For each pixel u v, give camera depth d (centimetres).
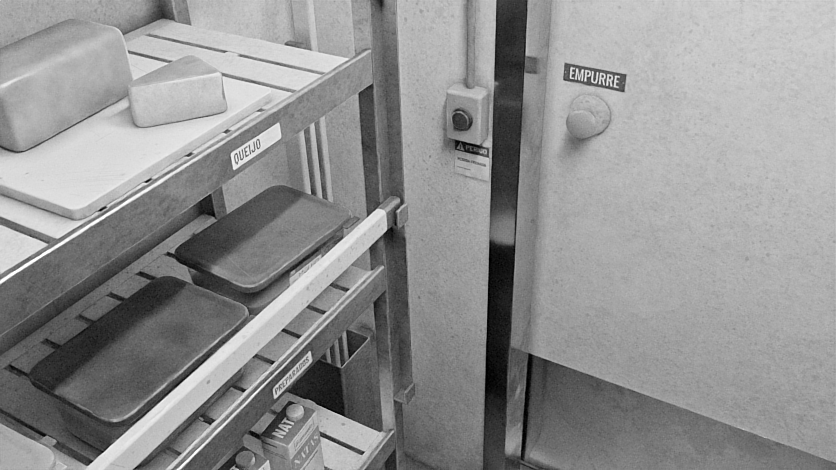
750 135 141.4
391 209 127.2
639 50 143.9
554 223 172.7
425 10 147.8
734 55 135.9
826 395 160.1
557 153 163.4
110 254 81.7
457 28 146.3
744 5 131.1
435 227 174.0
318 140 160.9
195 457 103.5
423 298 187.3
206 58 117.5
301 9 146.2
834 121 133.1
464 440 206.5
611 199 162.4
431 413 207.9
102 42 97.2
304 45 147.2
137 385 100.5
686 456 187.0
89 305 131.5
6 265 76.5
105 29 98.5
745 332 162.2
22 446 92.7
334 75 107.7
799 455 170.6
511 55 142.9
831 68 129.2
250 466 128.5
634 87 147.9
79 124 97.3
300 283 111.2
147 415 91.8
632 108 150.2
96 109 98.8
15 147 90.8
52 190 84.7
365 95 118.8
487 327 180.7
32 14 113.9
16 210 84.5
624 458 197.7
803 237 145.9
